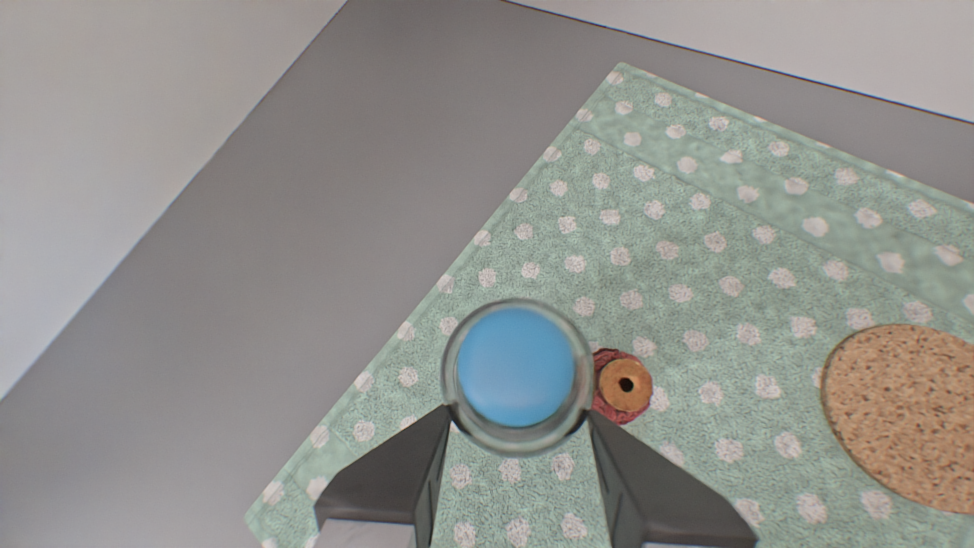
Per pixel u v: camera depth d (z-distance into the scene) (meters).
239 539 0.227
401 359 0.244
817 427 0.196
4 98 0.222
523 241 0.258
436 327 0.248
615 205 0.256
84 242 0.288
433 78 0.328
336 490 0.088
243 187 0.321
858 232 0.225
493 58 0.324
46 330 0.293
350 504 0.084
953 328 0.201
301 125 0.335
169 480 0.246
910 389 0.190
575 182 0.267
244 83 0.334
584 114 0.285
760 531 0.186
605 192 0.261
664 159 0.262
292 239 0.295
